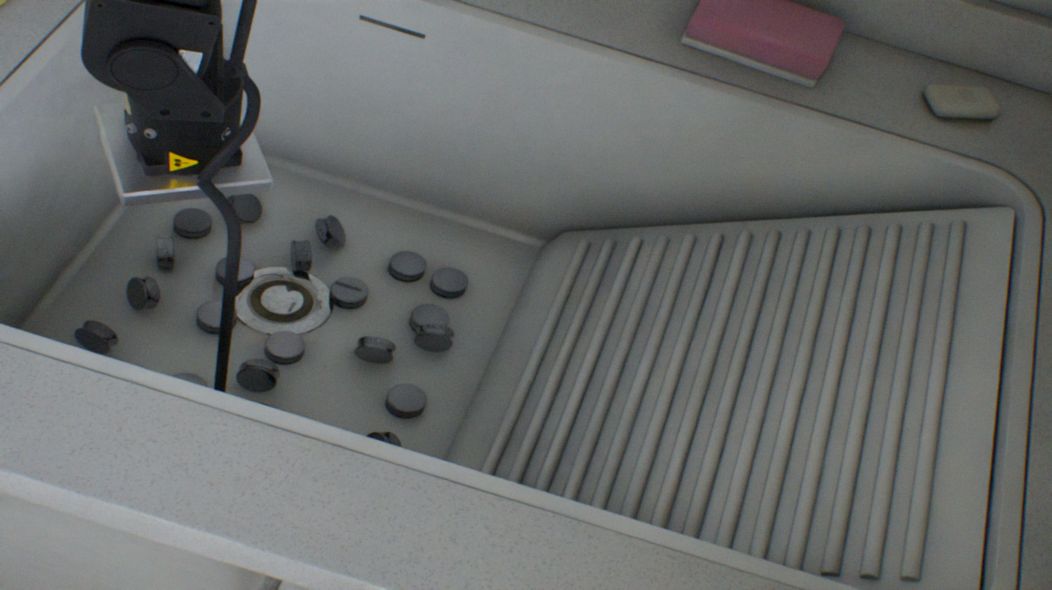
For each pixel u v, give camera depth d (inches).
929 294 34.89
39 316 37.59
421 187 42.62
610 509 32.85
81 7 33.73
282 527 25.23
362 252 41.50
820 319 35.49
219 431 26.34
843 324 34.80
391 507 25.97
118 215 40.54
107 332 36.57
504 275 42.02
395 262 40.88
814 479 31.30
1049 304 33.39
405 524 25.78
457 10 36.60
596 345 37.33
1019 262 34.47
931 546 29.08
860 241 37.02
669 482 32.63
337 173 43.10
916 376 32.90
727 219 40.32
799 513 30.65
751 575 26.53
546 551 25.99
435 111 39.80
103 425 25.93
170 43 26.19
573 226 42.29
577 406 35.84
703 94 36.73
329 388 37.91
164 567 31.07
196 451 25.95
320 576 25.08
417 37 37.68
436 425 37.79
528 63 37.41
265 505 25.47
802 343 34.76
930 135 36.96
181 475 25.54
